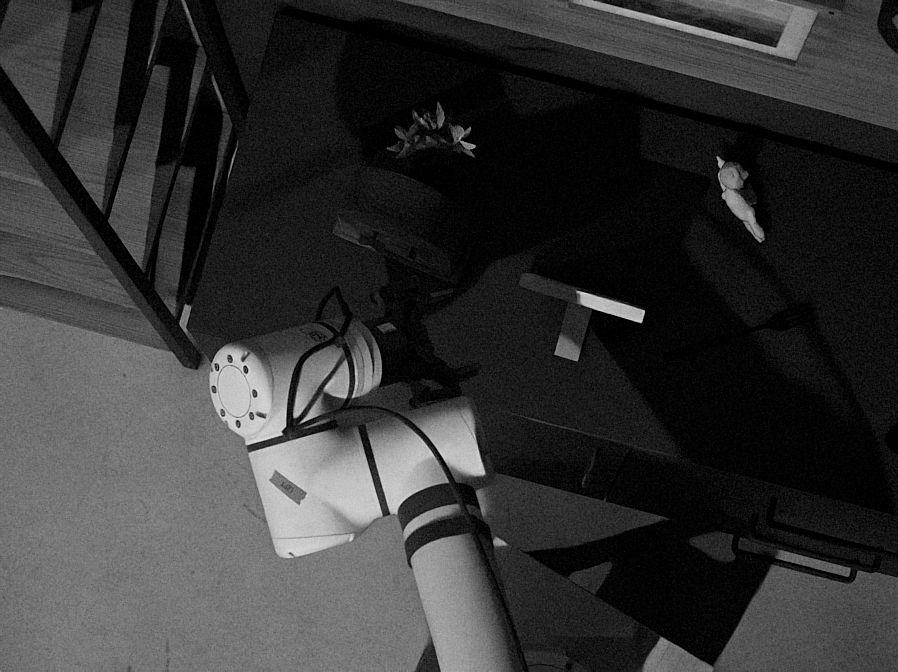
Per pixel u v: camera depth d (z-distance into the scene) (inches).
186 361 144.75
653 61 109.44
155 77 129.83
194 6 119.72
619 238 116.85
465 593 94.79
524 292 116.41
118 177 114.80
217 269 116.70
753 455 114.96
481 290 116.44
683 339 115.96
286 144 117.77
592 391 115.55
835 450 114.97
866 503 114.52
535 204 117.17
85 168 114.39
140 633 144.94
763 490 118.15
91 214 106.13
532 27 109.30
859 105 107.47
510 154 117.62
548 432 118.15
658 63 109.53
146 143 129.19
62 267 128.02
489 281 116.52
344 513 98.15
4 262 128.09
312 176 117.48
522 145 117.69
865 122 112.69
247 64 132.83
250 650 144.73
